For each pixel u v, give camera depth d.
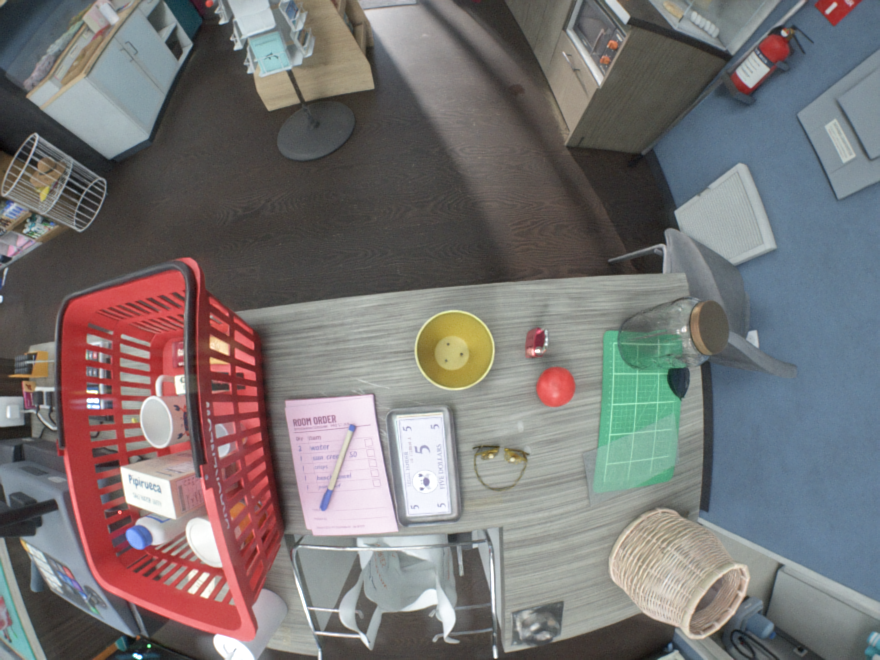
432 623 1.205
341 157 1.559
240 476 0.341
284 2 0.714
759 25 0.482
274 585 0.430
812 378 0.651
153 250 1.512
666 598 0.271
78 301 0.288
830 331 0.571
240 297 1.456
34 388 0.473
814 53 0.347
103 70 0.948
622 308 0.496
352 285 1.455
